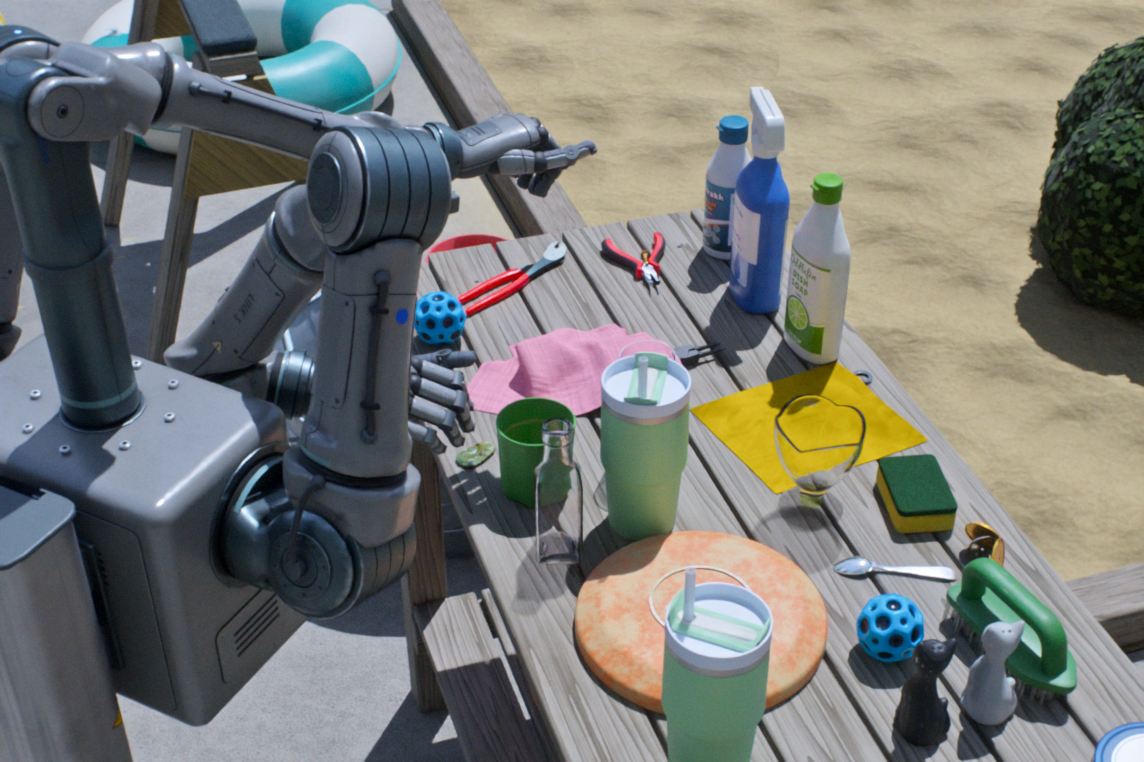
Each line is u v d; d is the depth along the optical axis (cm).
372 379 120.2
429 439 145.4
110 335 124.3
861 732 149.0
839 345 195.1
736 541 165.4
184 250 310.2
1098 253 335.2
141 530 121.5
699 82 440.8
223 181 304.0
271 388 144.7
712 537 165.8
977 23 474.3
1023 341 342.4
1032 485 304.0
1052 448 313.1
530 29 467.6
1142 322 348.7
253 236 373.2
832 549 169.1
